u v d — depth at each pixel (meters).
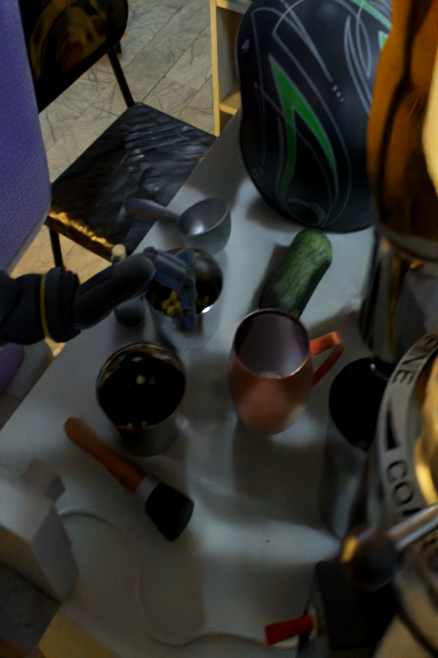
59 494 0.633
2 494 0.569
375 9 0.737
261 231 0.911
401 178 0.355
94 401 0.766
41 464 0.620
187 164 1.507
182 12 3.036
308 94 0.750
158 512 0.654
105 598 0.644
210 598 0.641
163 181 1.478
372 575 0.261
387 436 0.325
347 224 0.873
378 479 0.323
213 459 0.722
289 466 0.715
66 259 2.214
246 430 0.740
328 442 0.590
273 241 0.899
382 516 0.322
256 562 0.659
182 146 1.542
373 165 0.373
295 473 0.710
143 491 0.668
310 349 0.672
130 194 1.457
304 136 0.774
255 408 0.680
